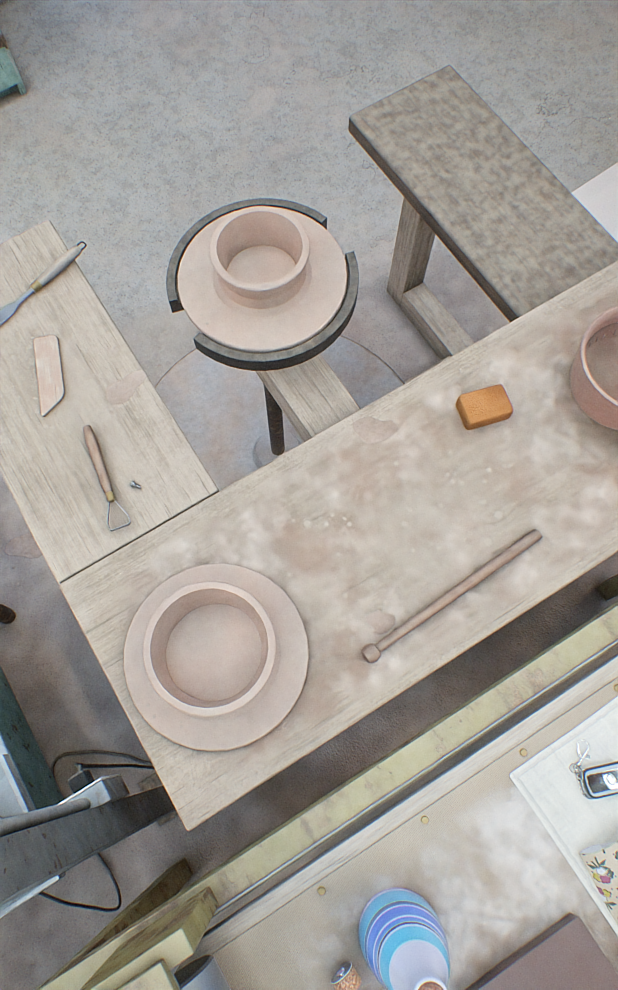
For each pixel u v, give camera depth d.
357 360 1.734
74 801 0.937
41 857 0.706
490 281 1.237
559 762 0.854
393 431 1.042
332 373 1.116
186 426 1.693
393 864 0.827
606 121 2.193
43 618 1.761
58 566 0.994
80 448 1.050
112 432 1.056
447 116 1.352
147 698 0.921
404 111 1.359
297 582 0.976
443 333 1.898
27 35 2.385
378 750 1.639
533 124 2.199
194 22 2.380
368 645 0.927
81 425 1.061
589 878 0.814
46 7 2.423
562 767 0.852
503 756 0.860
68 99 2.290
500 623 0.950
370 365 1.729
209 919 0.751
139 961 0.638
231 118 2.244
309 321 0.999
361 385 1.713
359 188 2.143
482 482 1.013
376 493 1.013
